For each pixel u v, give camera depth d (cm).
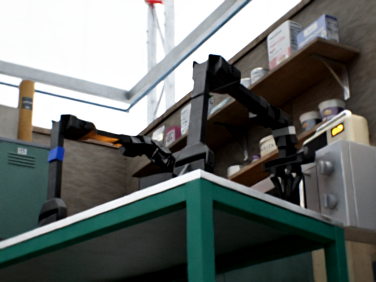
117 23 520.8
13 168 350.4
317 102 286.5
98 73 497.7
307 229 156.9
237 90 194.7
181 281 196.8
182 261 191.2
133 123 497.6
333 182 207.7
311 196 215.2
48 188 210.7
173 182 140.1
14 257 171.5
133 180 422.9
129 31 523.7
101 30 511.4
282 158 206.3
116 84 502.1
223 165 339.2
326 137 236.8
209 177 137.6
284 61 275.3
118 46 513.9
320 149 215.6
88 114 482.6
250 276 202.9
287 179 204.8
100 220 152.8
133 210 146.3
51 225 164.3
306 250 170.8
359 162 209.4
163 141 374.7
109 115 490.4
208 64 184.7
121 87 503.3
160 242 174.5
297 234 158.6
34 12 488.8
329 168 207.9
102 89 453.3
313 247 168.5
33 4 490.6
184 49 405.1
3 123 365.1
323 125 246.2
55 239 162.1
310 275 182.1
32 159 356.8
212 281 130.0
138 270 199.0
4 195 343.4
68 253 181.6
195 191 135.3
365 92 263.2
